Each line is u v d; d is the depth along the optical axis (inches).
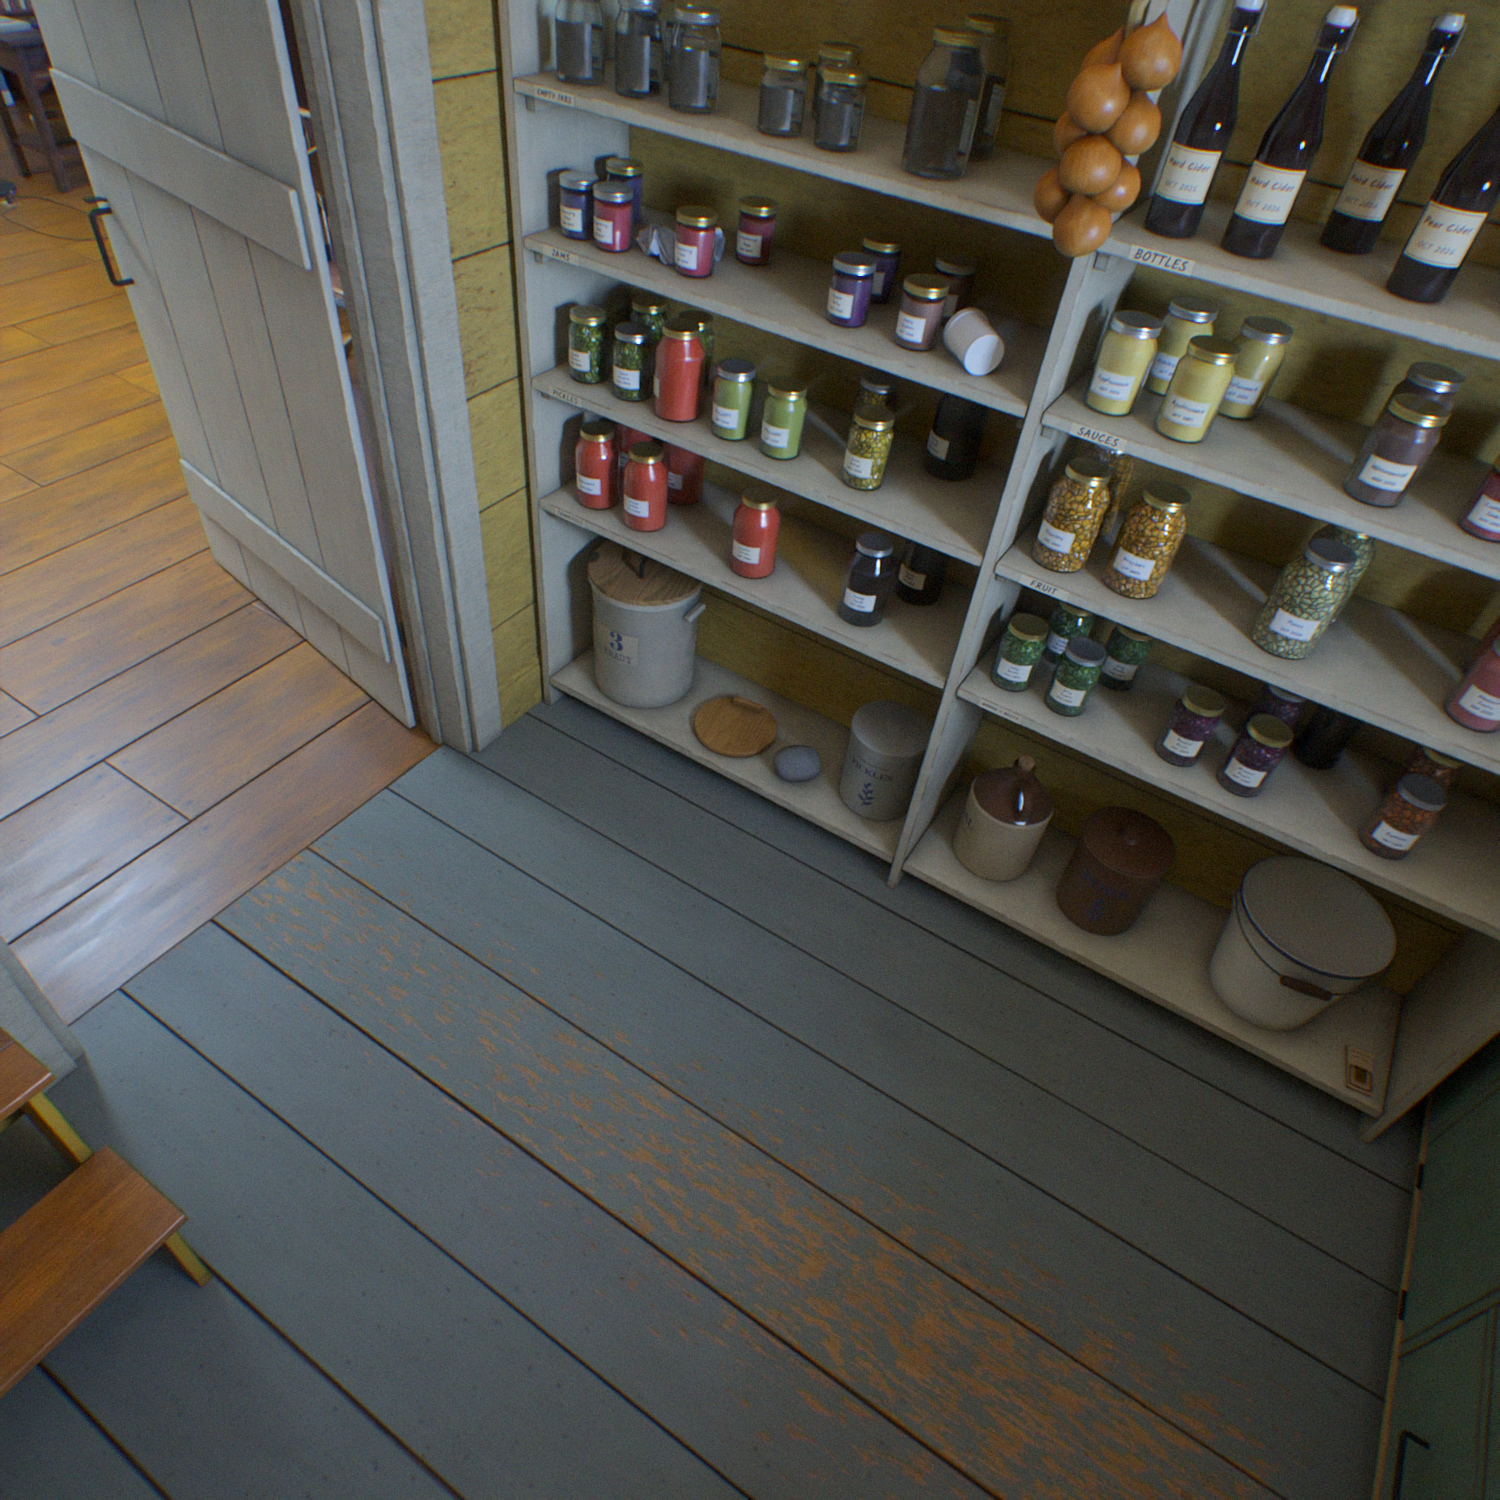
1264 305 61.87
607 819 94.91
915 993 84.08
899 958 86.46
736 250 73.15
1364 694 60.20
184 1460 57.44
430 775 96.96
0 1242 56.46
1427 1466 54.48
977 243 68.99
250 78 64.55
